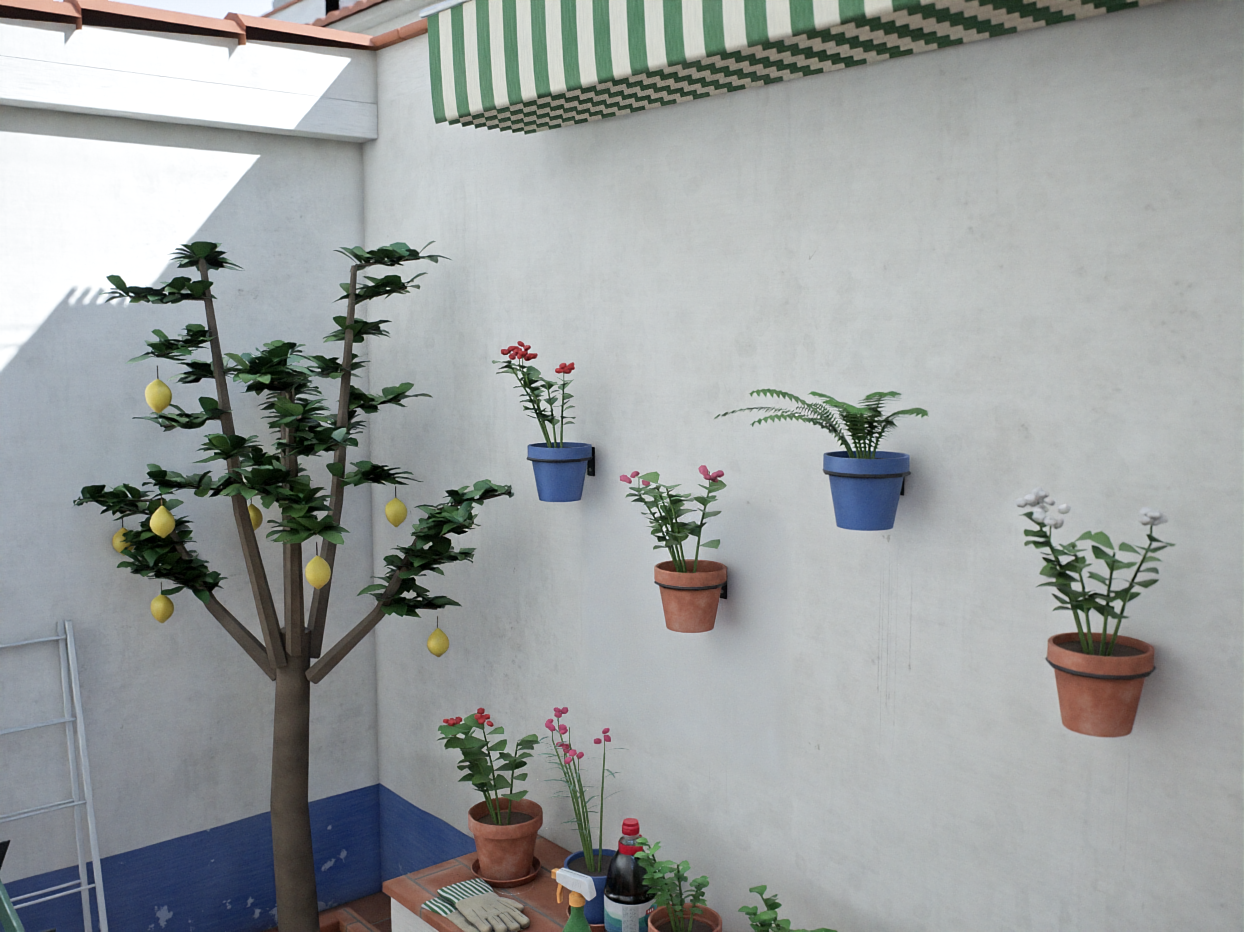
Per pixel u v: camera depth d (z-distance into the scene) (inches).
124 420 127.93
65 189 122.22
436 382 133.90
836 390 90.27
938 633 84.87
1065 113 74.66
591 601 115.28
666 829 109.30
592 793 117.48
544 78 94.74
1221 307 68.34
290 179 137.34
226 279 133.62
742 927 102.58
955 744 84.48
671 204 102.55
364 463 123.01
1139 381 72.33
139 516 129.81
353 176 142.27
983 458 81.00
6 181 118.71
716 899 104.84
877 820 90.38
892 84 84.34
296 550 112.01
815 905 95.89
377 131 139.47
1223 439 68.81
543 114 104.59
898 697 88.00
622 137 106.74
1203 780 71.19
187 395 131.98
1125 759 74.84
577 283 113.23
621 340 108.95
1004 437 79.65
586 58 90.49
